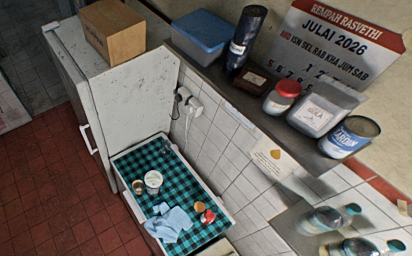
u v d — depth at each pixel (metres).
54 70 3.636
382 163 0.666
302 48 0.715
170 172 1.584
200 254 1.720
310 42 0.688
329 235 0.896
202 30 0.882
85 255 2.148
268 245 1.396
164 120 1.709
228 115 1.177
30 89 3.470
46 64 3.743
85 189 2.498
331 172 0.818
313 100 0.622
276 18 0.745
